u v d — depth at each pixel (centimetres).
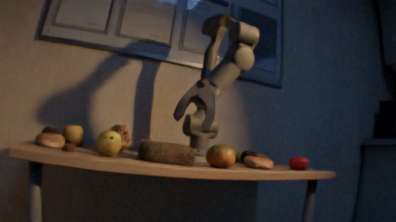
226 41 123.4
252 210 125.3
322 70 150.9
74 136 80.8
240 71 75.7
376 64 180.8
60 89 94.6
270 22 135.3
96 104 100.1
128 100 105.3
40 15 91.6
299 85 141.9
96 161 56.3
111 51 103.5
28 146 54.9
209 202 116.5
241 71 75.8
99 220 96.9
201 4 119.5
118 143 65.5
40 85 91.3
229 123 122.8
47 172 90.3
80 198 94.7
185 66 115.9
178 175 63.8
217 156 71.5
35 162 54.0
